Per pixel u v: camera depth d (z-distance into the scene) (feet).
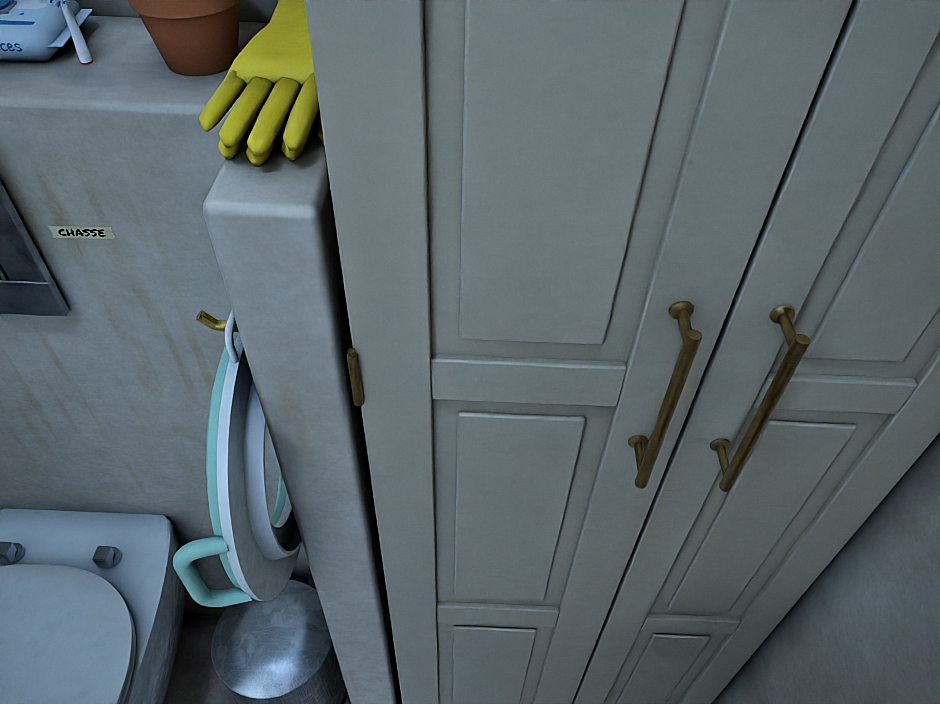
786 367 1.621
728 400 1.919
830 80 1.268
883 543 2.306
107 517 3.903
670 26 1.215
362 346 1.809
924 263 1.569
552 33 1.230
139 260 2.588
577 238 1.549
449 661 3.448
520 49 1.252
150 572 3.693
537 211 1.501
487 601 2.941
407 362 1.847
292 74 1.762
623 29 1.221
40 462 3.579
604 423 2.046
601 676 3.468
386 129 1.364
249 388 2.124
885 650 2.271
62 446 3.470
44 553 3.749
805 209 1.466
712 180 1.423
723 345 1.765
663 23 1.212
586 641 3.157
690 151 1.379
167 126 2.190
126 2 2.561
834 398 1.899
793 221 1.489
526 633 3.133
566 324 1.741
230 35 2.242
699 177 1.419
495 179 1.447
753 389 1.883
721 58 1.244
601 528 2.434
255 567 2.253
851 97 1.288
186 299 2.723
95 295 2.723
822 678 2.658
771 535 2.449
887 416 1.983
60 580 3.485
